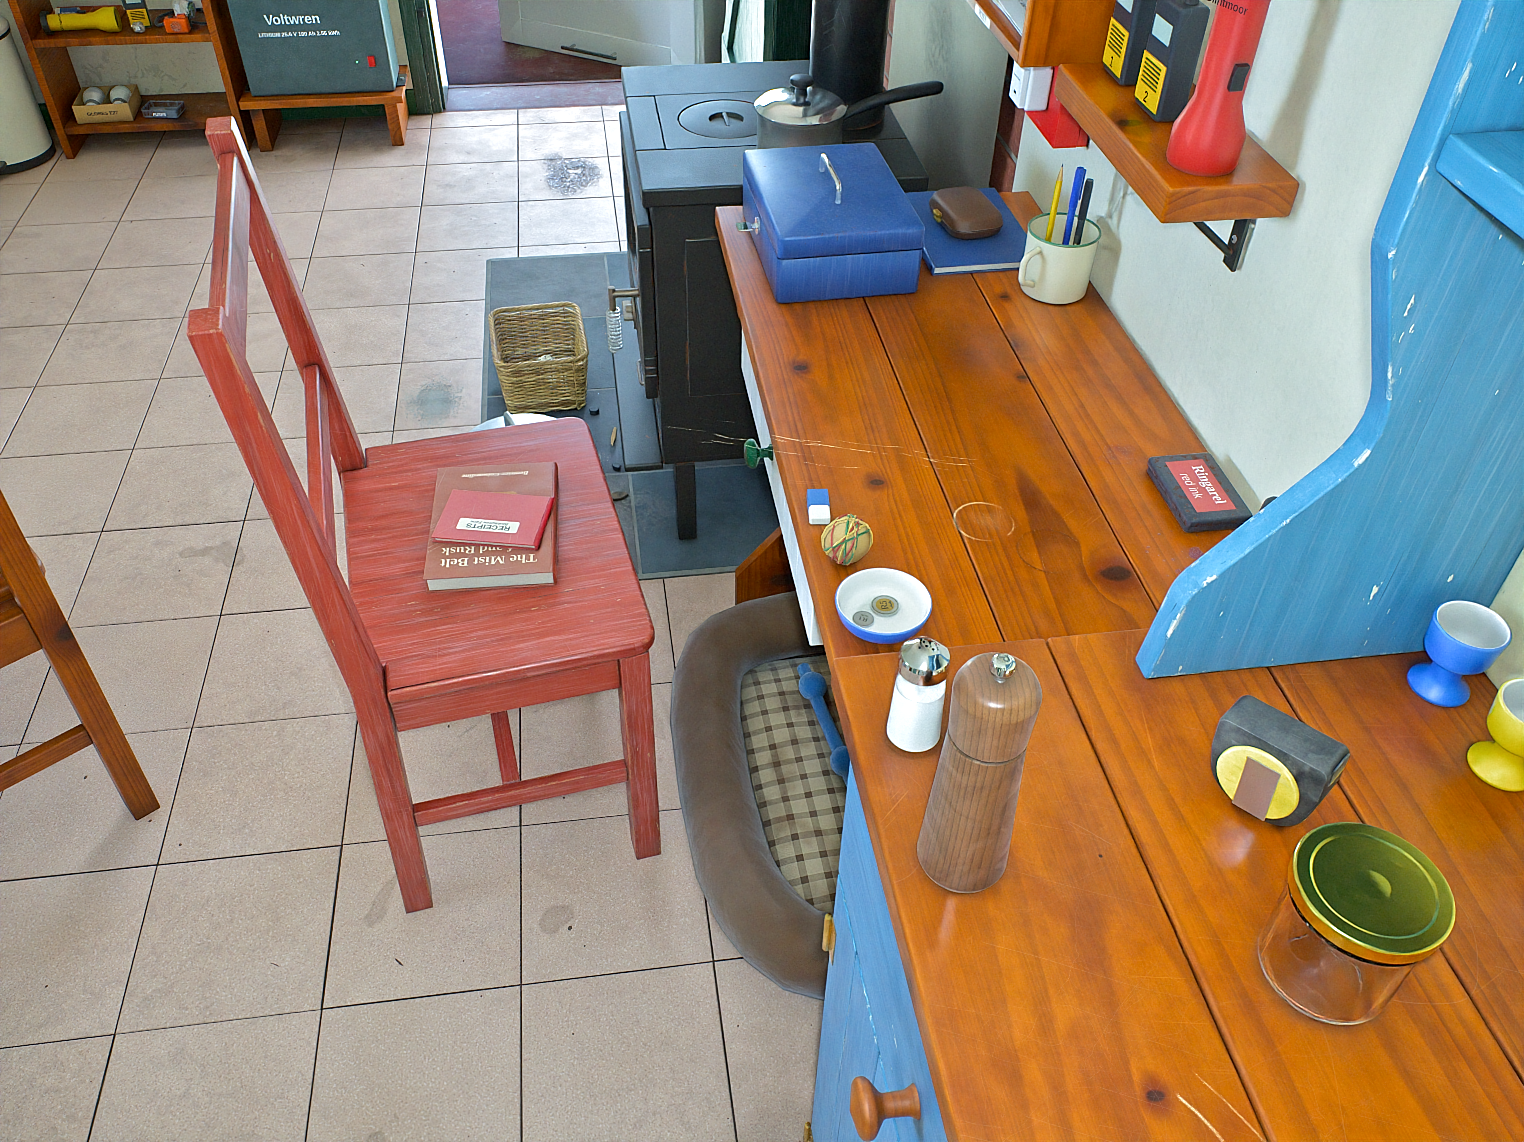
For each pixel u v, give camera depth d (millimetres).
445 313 2928
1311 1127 649
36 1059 1567
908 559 1158
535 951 1690
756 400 1522
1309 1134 646
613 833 1836
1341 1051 680
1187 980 710
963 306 1504
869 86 1995
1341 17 1021
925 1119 756
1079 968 715
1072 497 1230
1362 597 858
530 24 4174
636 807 1716
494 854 1805
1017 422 1325
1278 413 1164
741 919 1601
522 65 4109
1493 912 747
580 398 2610
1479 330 714
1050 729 849
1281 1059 676
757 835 1715
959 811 705
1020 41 1331
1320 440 1100
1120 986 707
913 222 1474
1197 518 1181
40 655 2087
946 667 783
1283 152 1121
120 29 3368
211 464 2483
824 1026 1159
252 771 1911
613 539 1645
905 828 786
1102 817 795
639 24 3996
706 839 1705
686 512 2285
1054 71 1507
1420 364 724
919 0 2125
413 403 2649
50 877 1766
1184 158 1090
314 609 1330
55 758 1699
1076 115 1256
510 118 3783
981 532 1188
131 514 2364
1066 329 1467
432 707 1492
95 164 3501
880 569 1102
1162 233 1367
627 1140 1503
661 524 2357
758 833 1720
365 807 1864
